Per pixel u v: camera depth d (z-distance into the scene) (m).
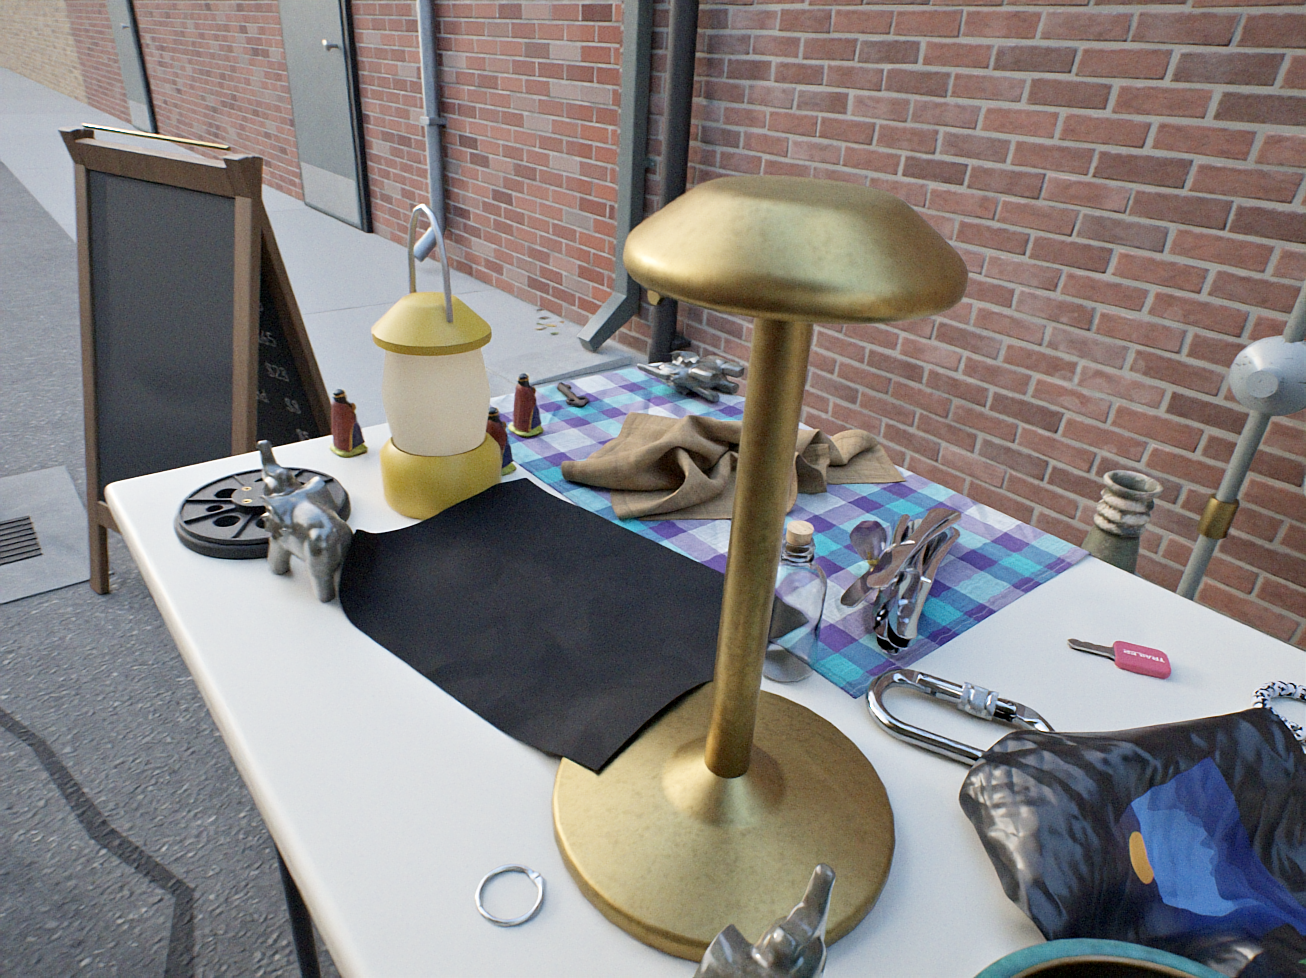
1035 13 1.923
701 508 0.703
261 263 1.409
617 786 0.415
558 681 0.505
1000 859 0.390
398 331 0.607
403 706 0.481
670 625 0.561
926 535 0.612
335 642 0.528
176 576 0.581
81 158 1.518
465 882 0.383
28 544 1.925
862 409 2.597
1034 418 2.172
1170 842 0.399
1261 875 0.401
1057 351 2.084
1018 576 0.638
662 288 0.267
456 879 0.384
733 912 0.360
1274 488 1.797
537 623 0.553
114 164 1.473
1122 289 1.930
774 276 0.249
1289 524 1.793
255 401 1.435
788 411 0.317
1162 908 0.382
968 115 2.103
